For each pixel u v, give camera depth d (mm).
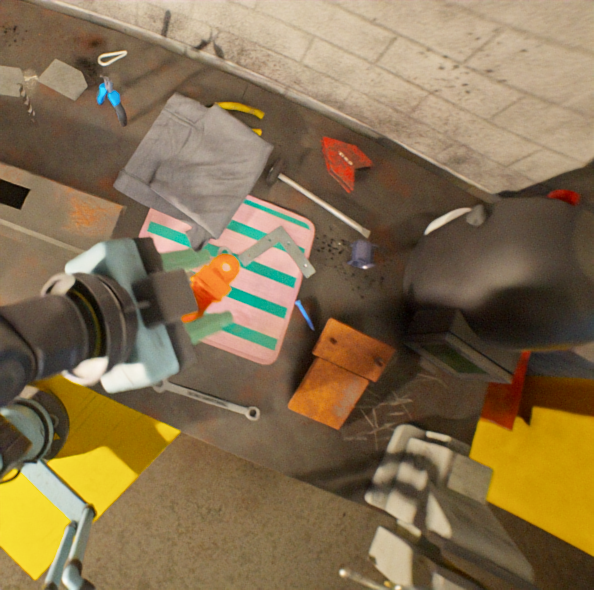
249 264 708
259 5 637
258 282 701
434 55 561
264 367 674
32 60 795
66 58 797
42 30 813
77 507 679
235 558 1394
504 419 1045
